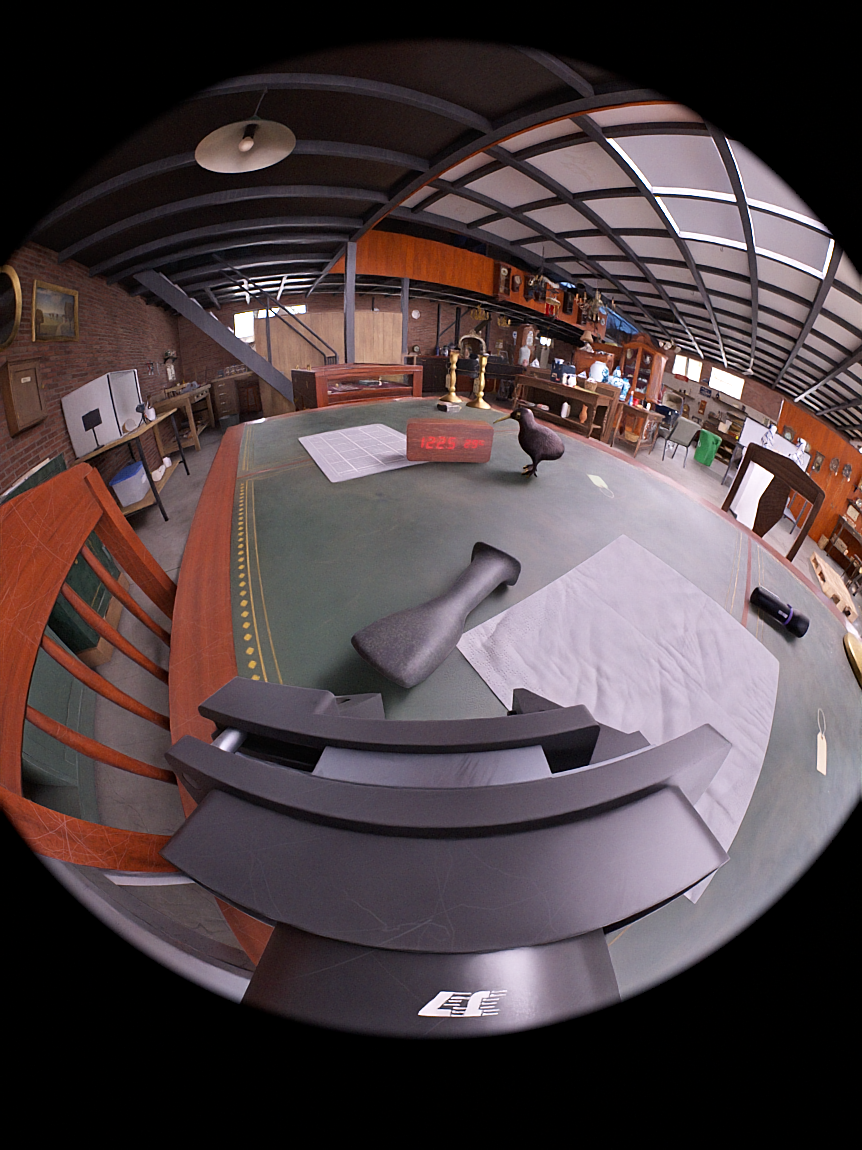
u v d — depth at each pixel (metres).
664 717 0.137
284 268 2.505
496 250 5.185
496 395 6.867
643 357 4.012
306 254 2.162
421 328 5.918
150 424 1.371
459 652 0.199
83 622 0.589
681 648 0.185
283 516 0.336
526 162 0.884
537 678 0.179
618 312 5.026
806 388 1.941
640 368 4.203
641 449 3.973
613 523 0.358
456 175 1.303
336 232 1.730
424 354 6.400
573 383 3.618
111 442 1.096
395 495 0.387
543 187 1.261
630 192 0.768
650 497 0.450
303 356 3.062
